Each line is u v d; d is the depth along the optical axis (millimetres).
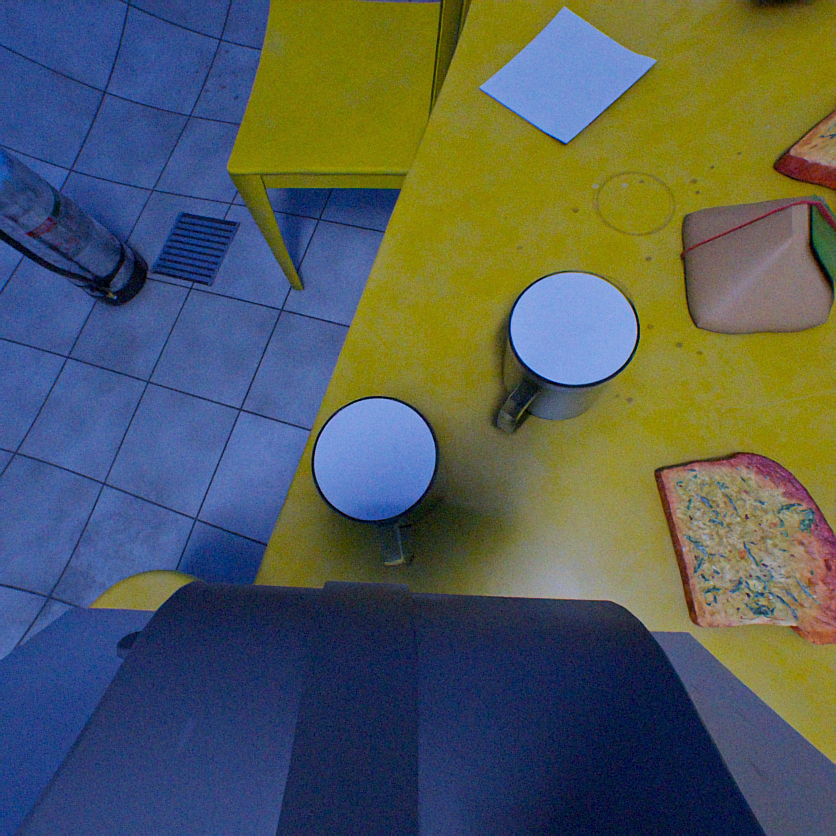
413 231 458
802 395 372
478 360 416
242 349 1309
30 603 1203
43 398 1358
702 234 396
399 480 300
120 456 1276
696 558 340
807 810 73
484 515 381
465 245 447
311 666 55
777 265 353
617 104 465
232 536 1178
